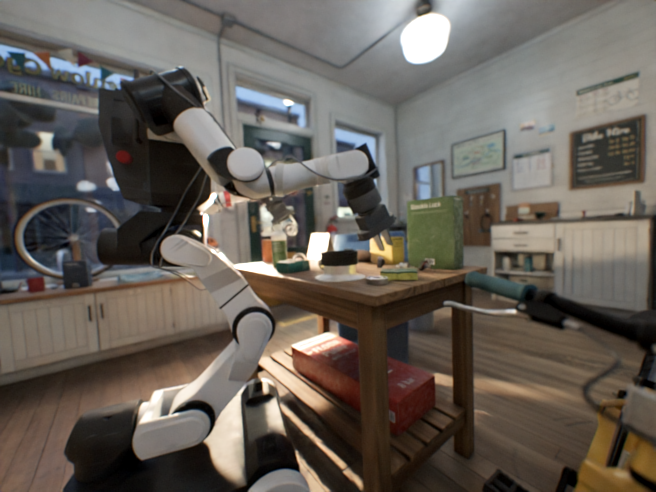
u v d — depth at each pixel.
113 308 1.986
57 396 1.547
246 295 0.908
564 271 2.605
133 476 0.804
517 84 3.177
